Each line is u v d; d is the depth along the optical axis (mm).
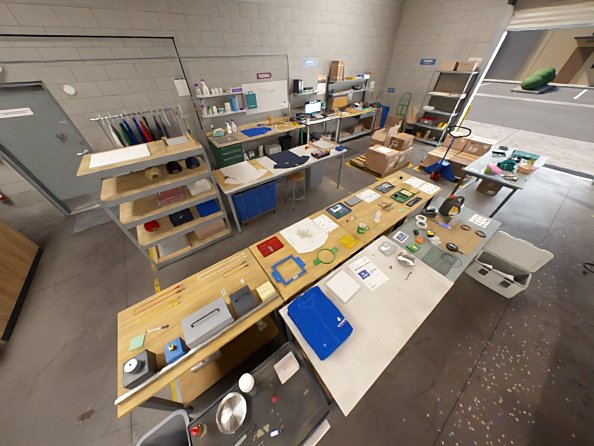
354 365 1163
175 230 2592
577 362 1833
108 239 3164
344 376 1124
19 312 2276
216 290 1504
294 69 4692
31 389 1748
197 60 3559
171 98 3626
